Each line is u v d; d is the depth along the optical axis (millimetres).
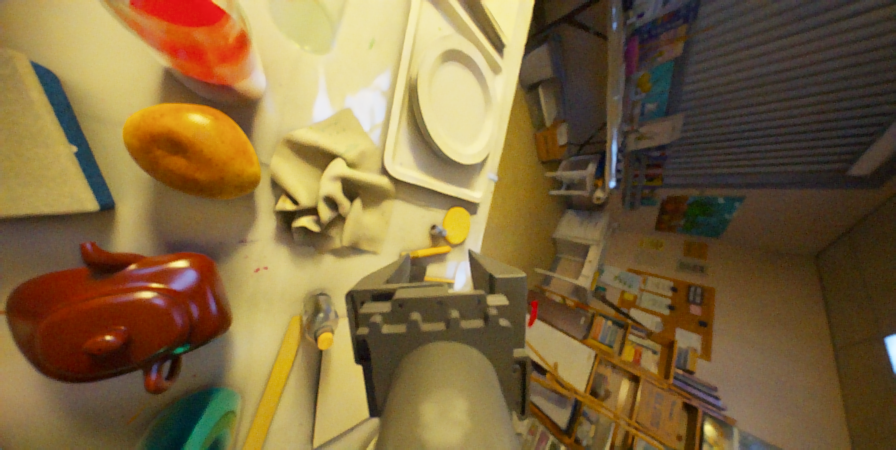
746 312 1743
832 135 1258
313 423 288
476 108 384
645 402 1558
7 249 125
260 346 233
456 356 80
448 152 337
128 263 134
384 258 330
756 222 1823
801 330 1520
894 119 1087
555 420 1700
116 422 167
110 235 152
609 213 2637
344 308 297
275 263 231
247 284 216
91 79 135
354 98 259
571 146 2362
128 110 148
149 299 132
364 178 257
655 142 1834
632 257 2586
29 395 137
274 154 208
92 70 135
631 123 1820
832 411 1249
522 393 115
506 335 89
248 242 211
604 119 1987
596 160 2043
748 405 1436
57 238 136
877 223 1296
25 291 111
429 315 93
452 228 417
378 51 268
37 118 113
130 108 148
